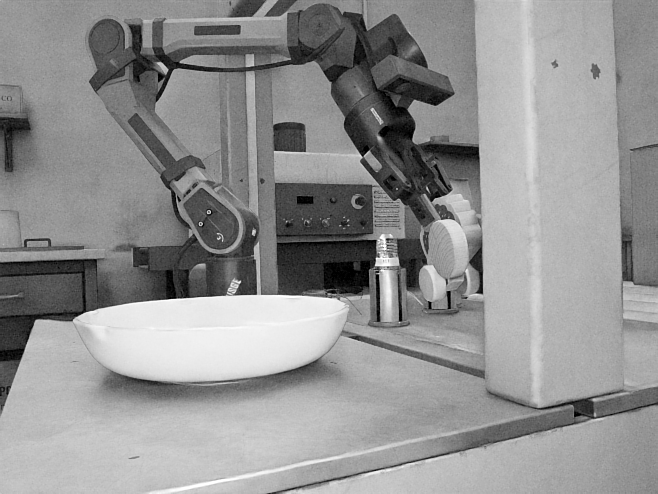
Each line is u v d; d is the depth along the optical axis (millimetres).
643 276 1099
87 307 1844
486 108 365
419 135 3285
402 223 2457
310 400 376
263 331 385
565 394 342
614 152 361
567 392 343
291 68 2951
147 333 373
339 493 277
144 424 333
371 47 679
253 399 382
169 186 738
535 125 333
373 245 2454
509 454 323
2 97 2207
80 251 1813
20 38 2417
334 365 480
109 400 387
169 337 370
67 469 266
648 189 1084
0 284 1739
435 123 3333
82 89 2525
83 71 2526
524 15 333
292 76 2953
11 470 265
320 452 282
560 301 340
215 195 696
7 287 1747
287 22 689
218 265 706
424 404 358
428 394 381
